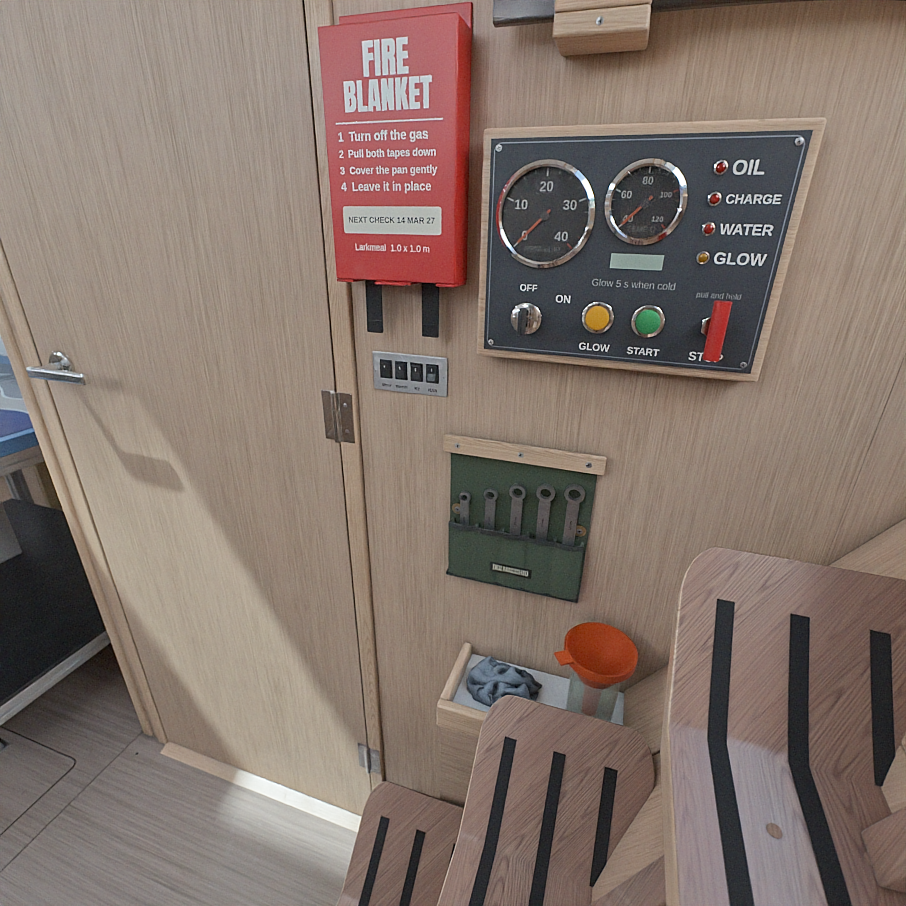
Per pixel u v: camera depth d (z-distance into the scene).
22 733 1.288
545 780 0.586
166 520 0.918
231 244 0.653
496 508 0.681
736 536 0.597
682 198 0.447
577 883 0.540
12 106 0.677
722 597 0.450
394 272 0.556
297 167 0.586
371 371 0.668
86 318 0.786
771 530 0.581
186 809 1.128
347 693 0.948
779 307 0.493
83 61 0.619
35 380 0.879
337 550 0.808
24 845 1.049
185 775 1.199
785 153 0.417
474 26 0.482
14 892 0.965
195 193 0.641
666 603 0.663
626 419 0.585
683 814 0.356
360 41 0.477
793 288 0.483
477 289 0.581
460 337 0.610
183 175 0.636
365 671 0.902
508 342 0.555
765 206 0.435
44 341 0.836
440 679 0.859
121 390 0.824
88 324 0.789
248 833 1.085
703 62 0.439
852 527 0.551
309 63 0.541
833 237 0.458
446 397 0.648
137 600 1.054
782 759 0.396
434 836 0.748
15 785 1.165
